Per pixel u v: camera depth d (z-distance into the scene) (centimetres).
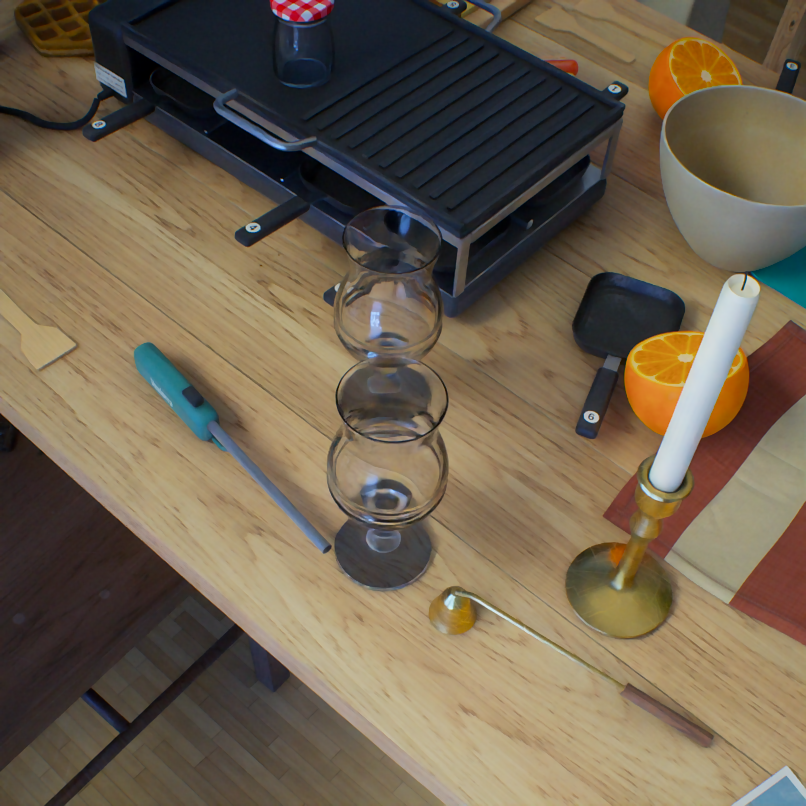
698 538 85.6
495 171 91.3
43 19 118.9
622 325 97.8
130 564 115.0
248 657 159.7
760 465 90.0
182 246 101.1
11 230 101.5
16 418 90.7
